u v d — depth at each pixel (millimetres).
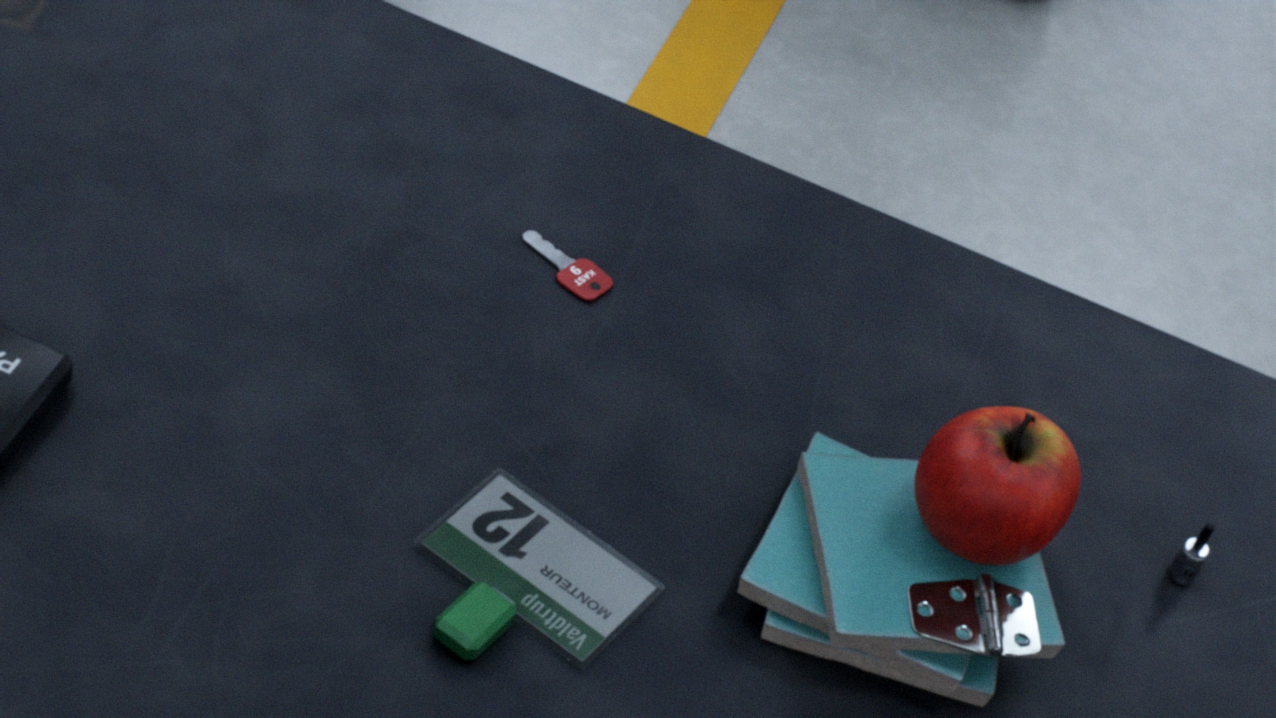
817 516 1050
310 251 1141
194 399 1064
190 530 1015
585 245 1184
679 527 1074
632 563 1055
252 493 1036
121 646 969
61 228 1117
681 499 1086
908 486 1074
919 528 1058
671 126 1259
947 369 1180
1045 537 1027
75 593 982
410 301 1133
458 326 1129
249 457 1049
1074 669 1068
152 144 1167
